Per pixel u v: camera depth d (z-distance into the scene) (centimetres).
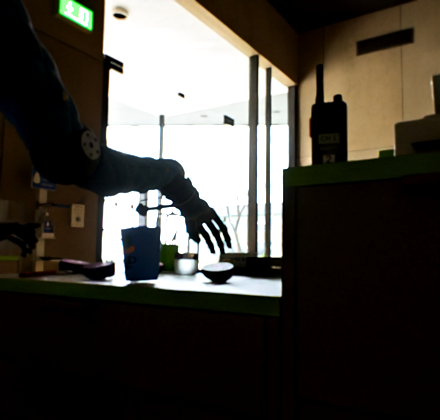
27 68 52.4
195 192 92.2
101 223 381.1
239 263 146.0
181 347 73.3
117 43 602.8
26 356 95.4
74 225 345.1
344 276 59.7
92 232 363.6
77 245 350.5
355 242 59.3
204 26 555.0
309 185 63.7
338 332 59.5
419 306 54.4
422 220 55.0
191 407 71.2
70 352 88.0
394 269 56.3
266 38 649.6
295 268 63.9
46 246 326.9
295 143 732.6
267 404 64.2
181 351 73.3
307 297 62.2
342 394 58.5
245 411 66.0
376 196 58.3
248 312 67.1
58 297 90.9
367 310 57.7
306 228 63.2
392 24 667.7
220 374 68.8
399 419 54.8
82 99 360.2
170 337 74.8
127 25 555.1
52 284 92.8
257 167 616.9
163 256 160.2
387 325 56.2
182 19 539.3
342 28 710.3
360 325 58.0
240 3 587.8
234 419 66.8
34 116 54.7
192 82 734.9
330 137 71.5
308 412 60.8
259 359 65.4
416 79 642.2
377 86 672.0
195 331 72.1
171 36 581.5
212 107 857.2
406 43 653.0
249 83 631.6
